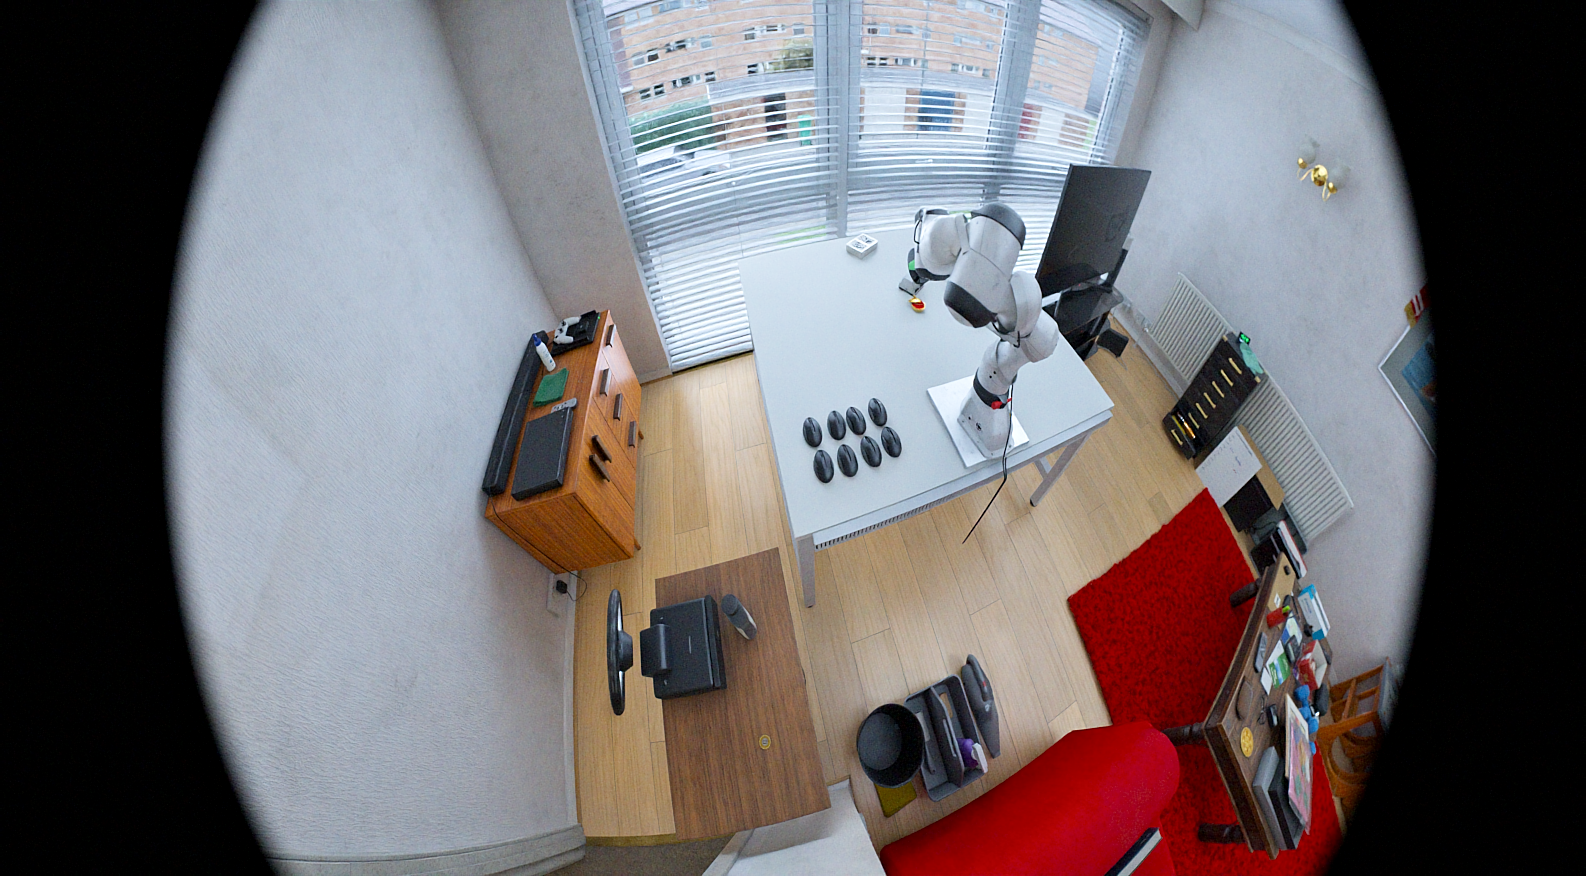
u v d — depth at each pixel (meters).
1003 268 0.562
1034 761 0.956
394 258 0.647
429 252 0.807
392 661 0.484
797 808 0.637
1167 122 1.499
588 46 1.092
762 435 2.009
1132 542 1.452
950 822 0.861
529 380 1.301
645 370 2.240
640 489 1.848
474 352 1.056
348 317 0.484
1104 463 1.742
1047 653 1.252
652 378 2.281
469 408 1.001
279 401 0.279
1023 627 1.334
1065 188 1.253
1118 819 0.467
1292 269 0.876
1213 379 1.446
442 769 0.516
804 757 0.702
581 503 1.094
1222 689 0.718
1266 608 0.725
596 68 1.167
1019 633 1.323
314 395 0.378
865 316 1.414
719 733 0.735
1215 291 1.495
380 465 0.576
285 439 0.291
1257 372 1.144
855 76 1.420
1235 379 1.277
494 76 0.928
